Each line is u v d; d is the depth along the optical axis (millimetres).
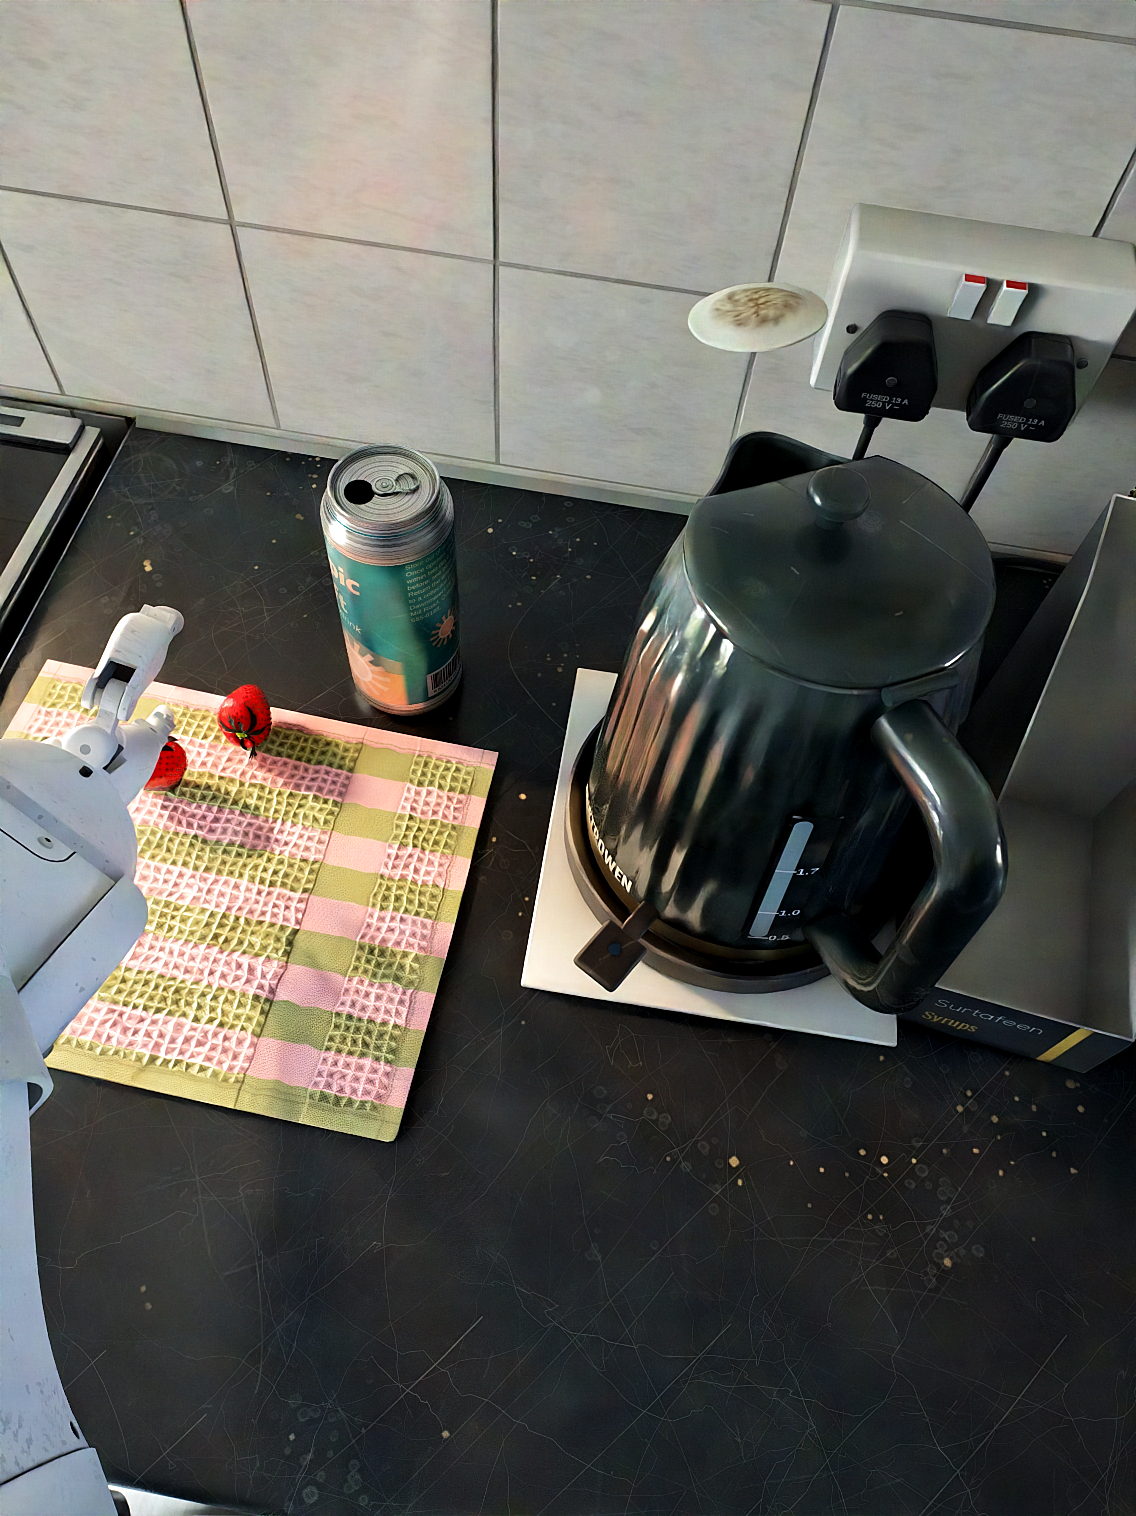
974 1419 490
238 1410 477
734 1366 496
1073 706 575
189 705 657
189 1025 559
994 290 547
